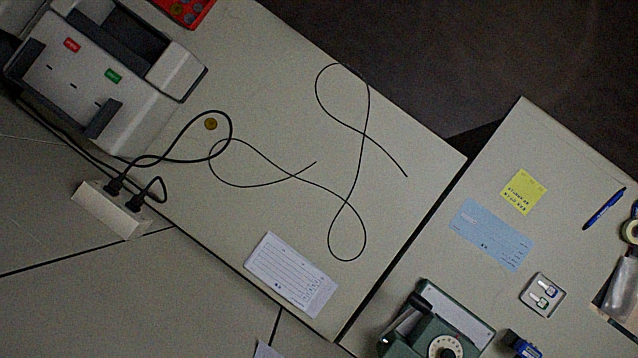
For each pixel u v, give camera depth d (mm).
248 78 1051
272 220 1040
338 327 1031
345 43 1838
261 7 1056
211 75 1052
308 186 1042
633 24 1832
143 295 671
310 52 1052
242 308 892
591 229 1073
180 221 1041
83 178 950
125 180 1045
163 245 912
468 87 1829
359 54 1837
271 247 1030
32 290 505
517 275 1071
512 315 1068
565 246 1072
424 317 1013
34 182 766
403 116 1045
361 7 1843
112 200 819
